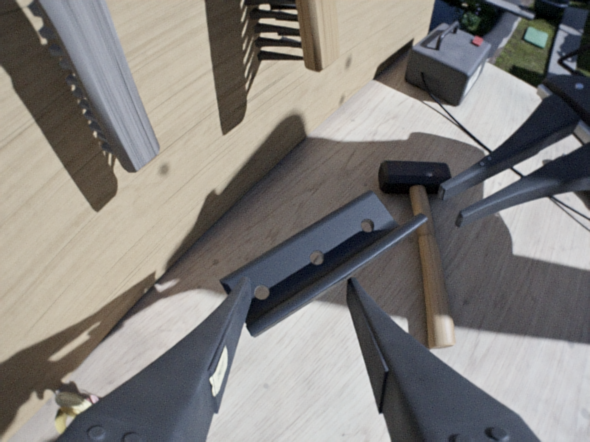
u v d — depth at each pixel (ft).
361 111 2.045
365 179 1.764
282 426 1.165
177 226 1.401
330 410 1.196
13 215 0.729
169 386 0.283
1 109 0.585
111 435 0.207
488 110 2.099
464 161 1.838
